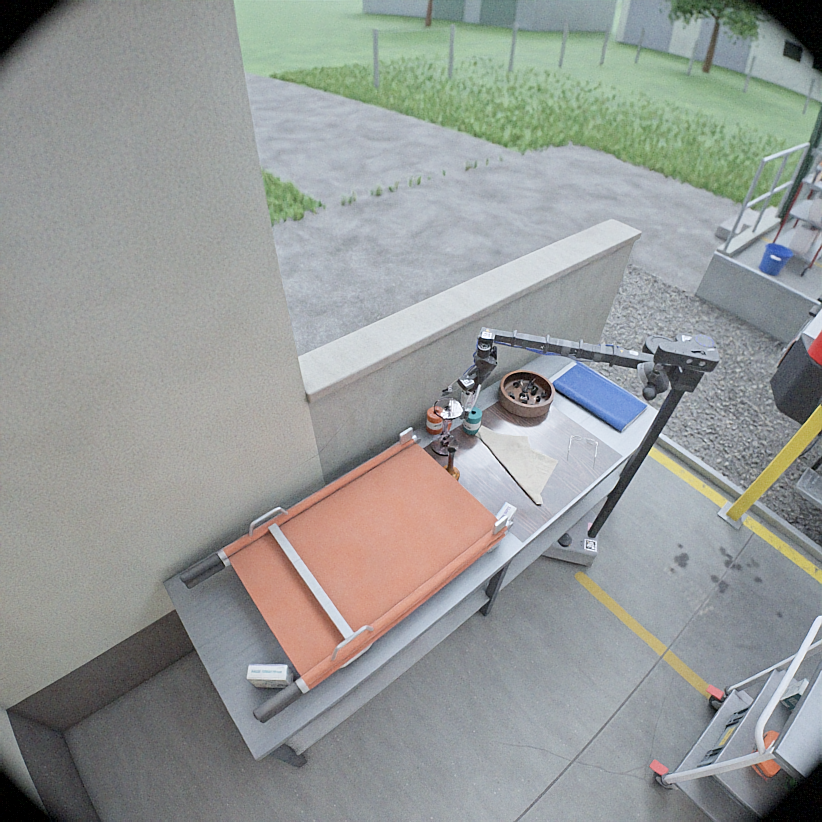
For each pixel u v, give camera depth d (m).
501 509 1.748
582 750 1.805
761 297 4.538
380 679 1.820
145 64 0.766
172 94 0.828
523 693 1.972
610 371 4.185
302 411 1.608
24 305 0.875
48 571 1.288
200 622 1.504
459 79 13.128
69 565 1.330
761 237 5.200
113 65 0.734
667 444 2.902
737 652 2.055
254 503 1.736
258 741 1.266
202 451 1.424
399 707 1.934
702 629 2.143
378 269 5.382
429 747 1.826
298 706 1.338
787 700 1.436
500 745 1.829
